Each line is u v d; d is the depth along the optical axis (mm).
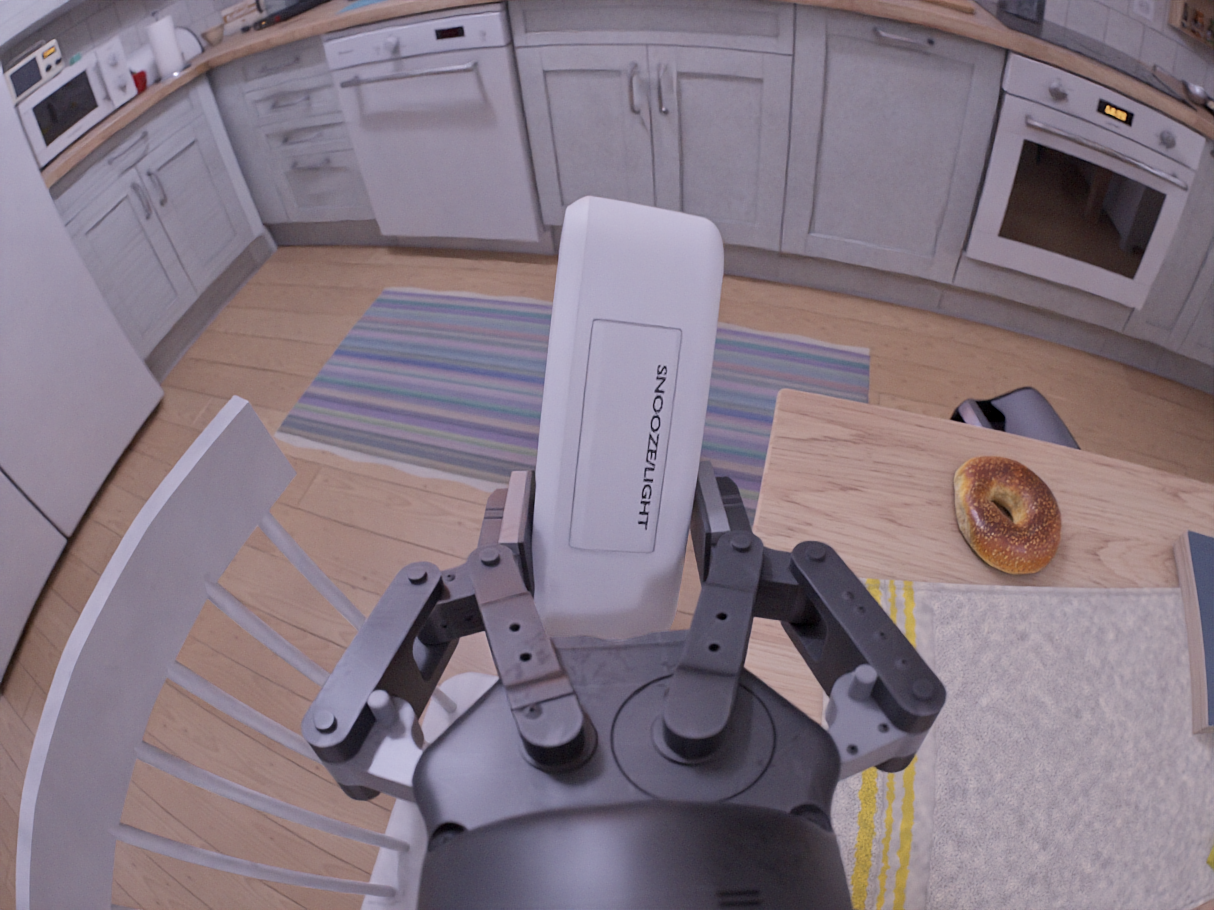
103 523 1432
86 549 1376
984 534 400
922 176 1332
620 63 1341
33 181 978
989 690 347
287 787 995
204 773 347
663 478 175
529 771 107
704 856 68
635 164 1568
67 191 1165
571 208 167
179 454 1572
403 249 2091
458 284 1915
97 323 1359
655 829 72
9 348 1053
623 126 1492
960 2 1021
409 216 1876
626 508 173
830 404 516
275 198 1977
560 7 1248
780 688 374
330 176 1855
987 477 430
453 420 1543
